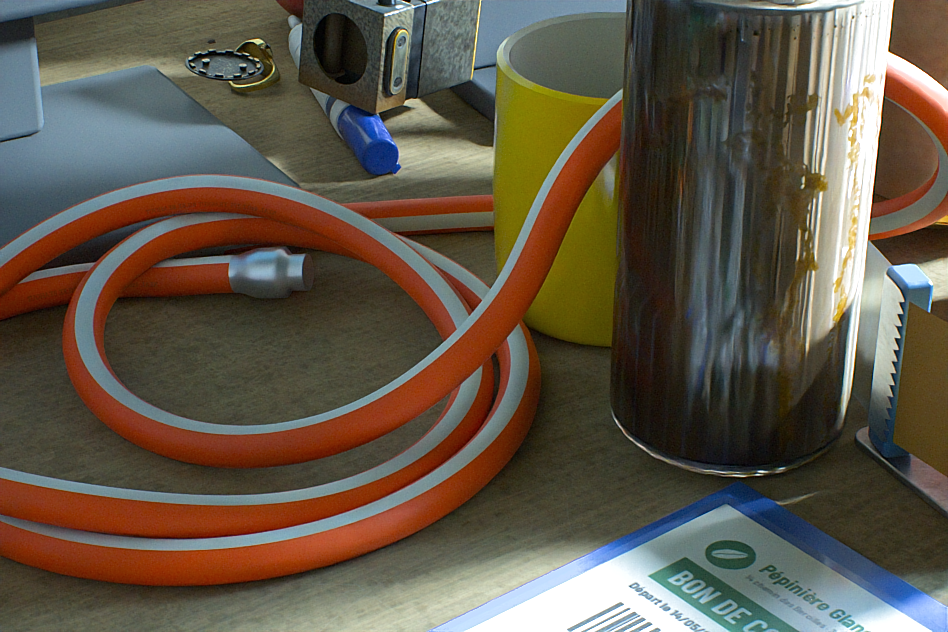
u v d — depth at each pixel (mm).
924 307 630
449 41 858
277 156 847
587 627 582
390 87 835
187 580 595
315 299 746
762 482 648
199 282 736
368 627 586
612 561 608
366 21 826
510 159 698
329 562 605
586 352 715
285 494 612
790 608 590
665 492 643
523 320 722
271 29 962
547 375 702
